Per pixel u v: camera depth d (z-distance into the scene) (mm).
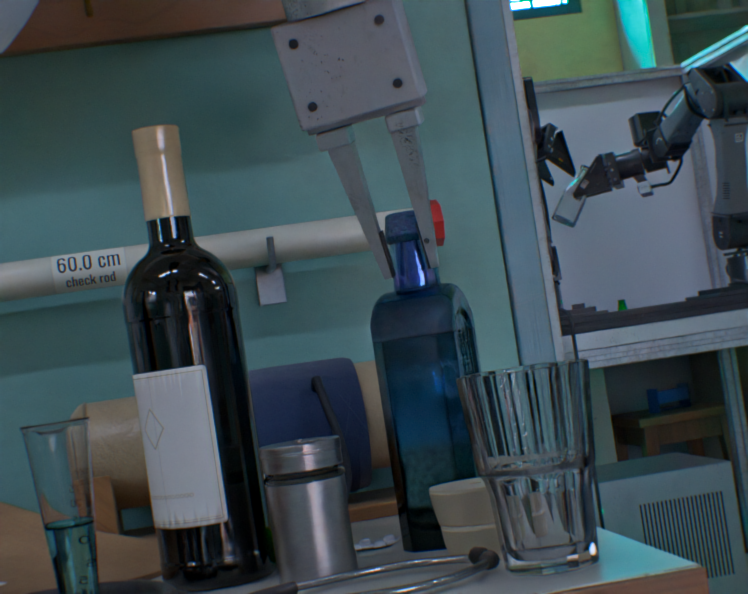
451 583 842
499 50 1353
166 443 946
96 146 1303
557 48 4814
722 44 3715
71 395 1291
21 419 1284
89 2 1244
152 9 1295
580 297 3960
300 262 1323
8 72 1295
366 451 1195
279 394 1193
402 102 960
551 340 1348
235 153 1319
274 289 1311
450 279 1341
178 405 942
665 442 4274
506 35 1355
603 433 4225
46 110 1298
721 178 2925
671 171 4012
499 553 896
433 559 891
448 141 1347
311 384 1190
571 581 794
